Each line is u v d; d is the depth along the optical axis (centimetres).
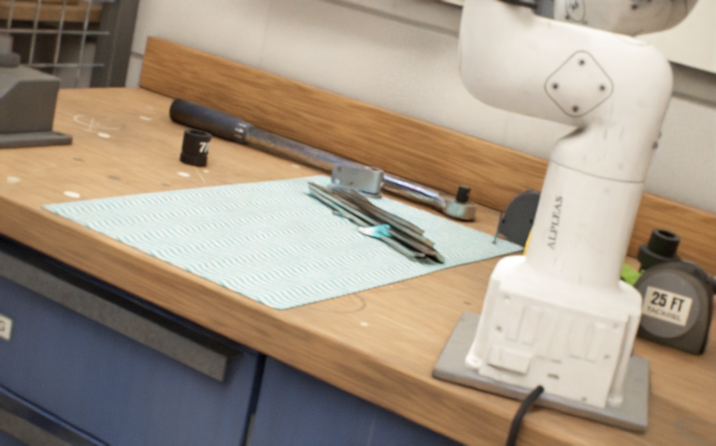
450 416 108.1
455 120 178.6
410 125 180.2
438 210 167.0
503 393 108.5
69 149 159.3
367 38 185.1
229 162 169.8
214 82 198.3
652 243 151.4
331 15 188.1
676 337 130.8
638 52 107.3
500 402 107.3
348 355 113.2
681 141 161.5
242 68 195.2
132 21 207.3
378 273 135.0
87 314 131.9
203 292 121.4
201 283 121.6
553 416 106.6
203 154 163.9
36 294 139.5
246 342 119.2
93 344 135.5
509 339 108.4
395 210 162.5
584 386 107.9
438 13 178.5
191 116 183.5
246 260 130.1
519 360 108.2
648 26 124.0
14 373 142.6
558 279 110.6
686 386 120.6
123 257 126.6
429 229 156.8
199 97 200.2
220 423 127.1
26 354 141.3
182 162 164.0
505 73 106.7
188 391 129.0
